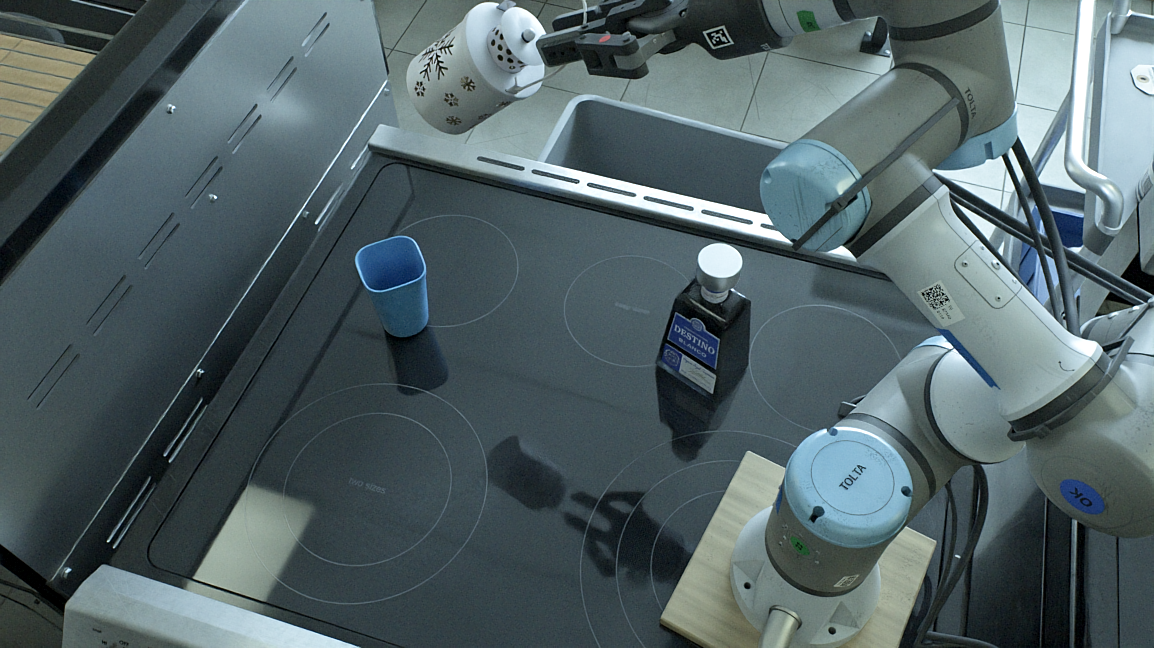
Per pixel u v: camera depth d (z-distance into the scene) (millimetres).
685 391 998
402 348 1027
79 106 837
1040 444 528
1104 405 507
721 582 867
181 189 941
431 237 1116
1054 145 1609
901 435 733
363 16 1204
